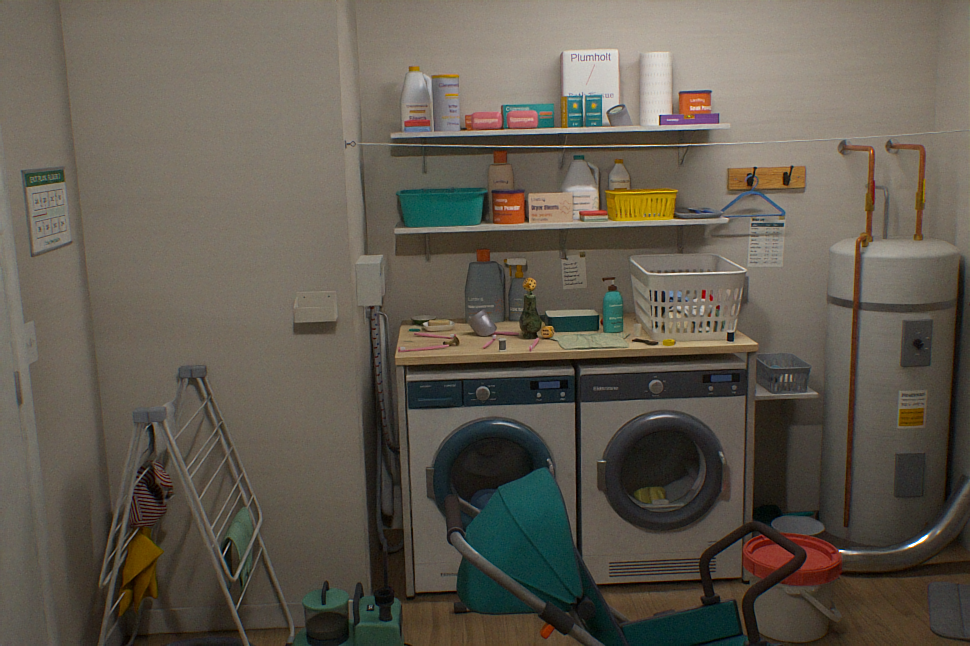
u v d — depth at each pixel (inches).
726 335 146.31
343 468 137.54
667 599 146.39
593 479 146.65
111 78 126.44
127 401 134.34
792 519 151.10
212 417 133.23
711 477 145.89
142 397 134.33
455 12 159.09
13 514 106.16
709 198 166.62
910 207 168.54
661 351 142.69
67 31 125.13
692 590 148.98
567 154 164.14
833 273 158.49
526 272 167.49
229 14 125.68
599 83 156.91
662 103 158.04
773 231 168.14
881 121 165.59
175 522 137.84
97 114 127.19
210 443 135.98
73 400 124.38
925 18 162.78
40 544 111.77
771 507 176.19
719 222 155.92
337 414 136.07
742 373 144.54
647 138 164.27
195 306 132.38
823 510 166.29
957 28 157.67
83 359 128.32
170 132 128.03
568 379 143.46
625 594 148.30
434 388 142.76
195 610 139.90
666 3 160.38
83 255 129.65
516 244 166.52
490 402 143.55
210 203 129.95
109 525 135.85
